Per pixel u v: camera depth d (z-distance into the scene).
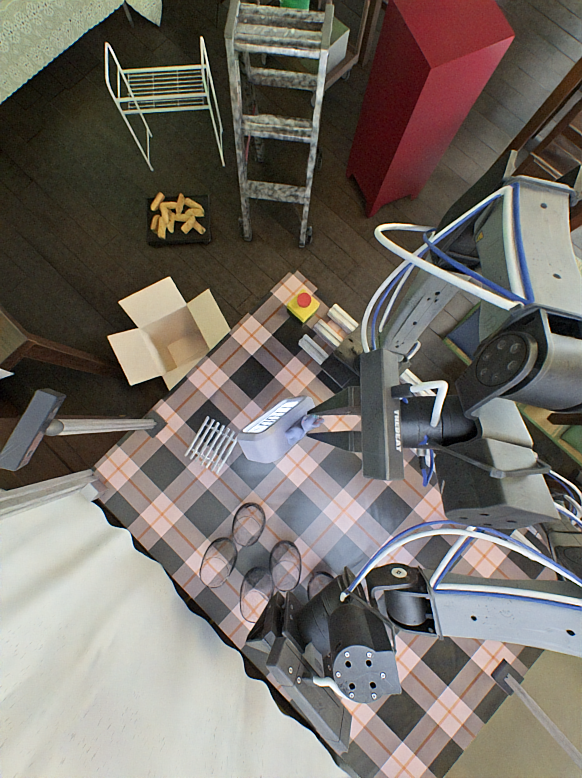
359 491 0.664
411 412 0.250
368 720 0.614
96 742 0.350
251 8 0.950
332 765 0.592
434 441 0.244
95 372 1.282
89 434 1.069
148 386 1.576
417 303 0.388
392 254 1.656
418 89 1.033
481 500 0.184
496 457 0.187
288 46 0.934
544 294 0.179
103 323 1.614
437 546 0.651
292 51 0.937
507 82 1.775
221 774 0.419
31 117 1.754
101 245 1.664
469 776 1.142
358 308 1.622
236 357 0.699
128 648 0.457
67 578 0.468
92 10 1.598
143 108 1.760
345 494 0.664
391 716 0.615
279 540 0.653
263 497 0.663
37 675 0.357
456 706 0.616
